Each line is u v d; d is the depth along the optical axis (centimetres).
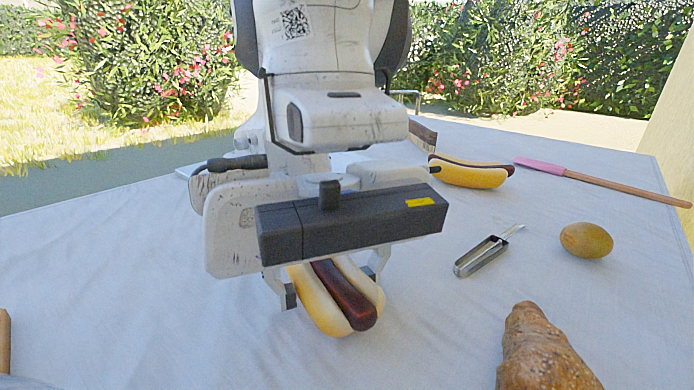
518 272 35.1
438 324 28.0
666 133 125.5
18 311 27.6
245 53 26.3
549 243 40.8
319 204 18.7
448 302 30.5
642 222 47.0
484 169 53.4
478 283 33.2
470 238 41.2
